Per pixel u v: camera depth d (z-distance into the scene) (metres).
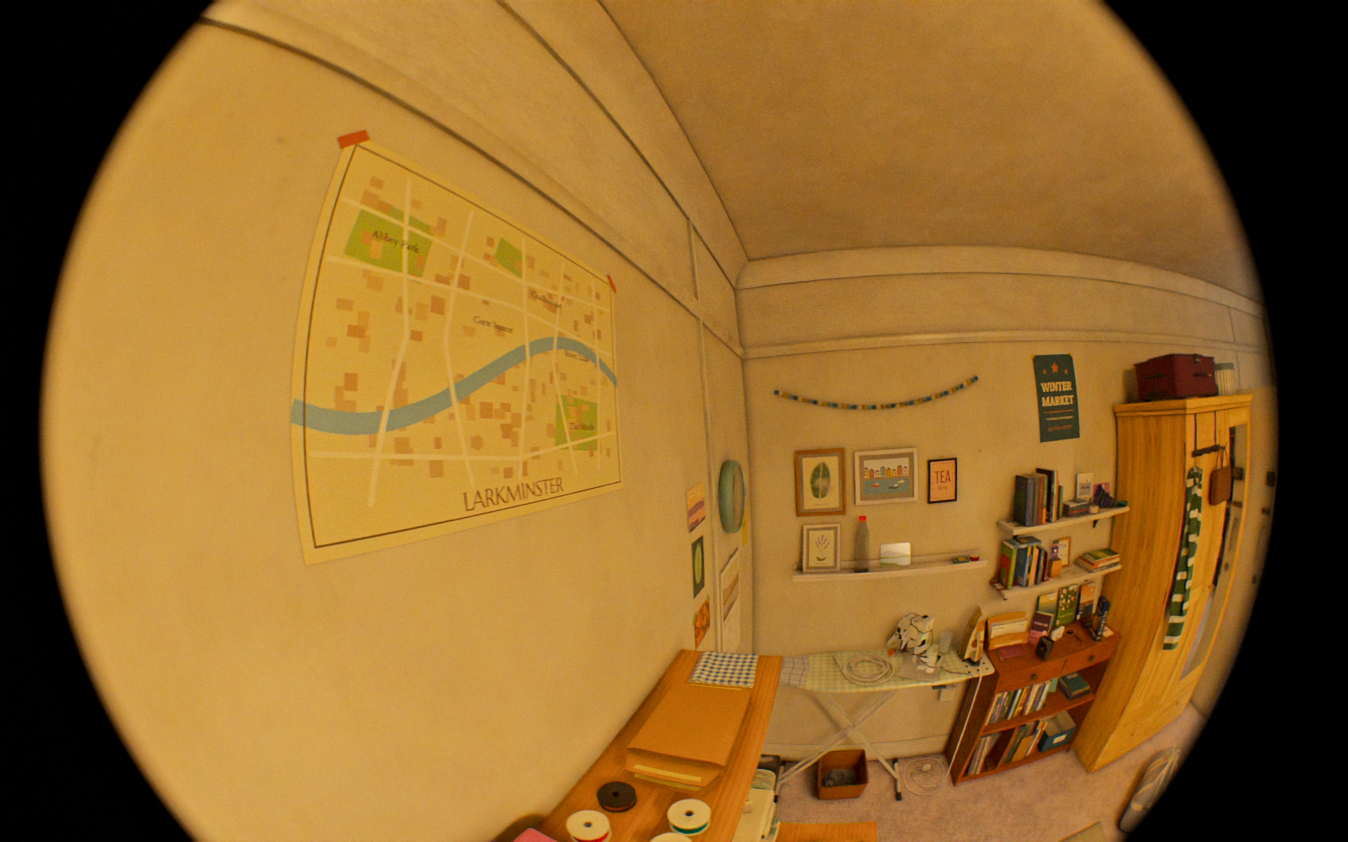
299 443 0.194
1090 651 0.817
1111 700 0.603
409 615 0.264
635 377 0.724
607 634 0.560
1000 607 1.329
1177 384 0.543
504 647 0.361
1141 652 0.525
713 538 1.141
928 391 1.514
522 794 0.318
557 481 0.485
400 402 0.282
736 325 1.800
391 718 0.214
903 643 1.418
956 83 0.472
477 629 0.332
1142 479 0.804
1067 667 0.872
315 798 0.112
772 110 0.737
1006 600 1.318
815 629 1.702
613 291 0.657
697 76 0.631
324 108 0.159
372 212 0.238
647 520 0.731
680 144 0.876
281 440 0.180
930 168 0.855
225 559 0.127
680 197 1.055
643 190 0.823
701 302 1.221
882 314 1.585
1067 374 1.193
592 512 0.557
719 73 0.619
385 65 0.185
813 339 1.711
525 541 0.420
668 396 0.879
